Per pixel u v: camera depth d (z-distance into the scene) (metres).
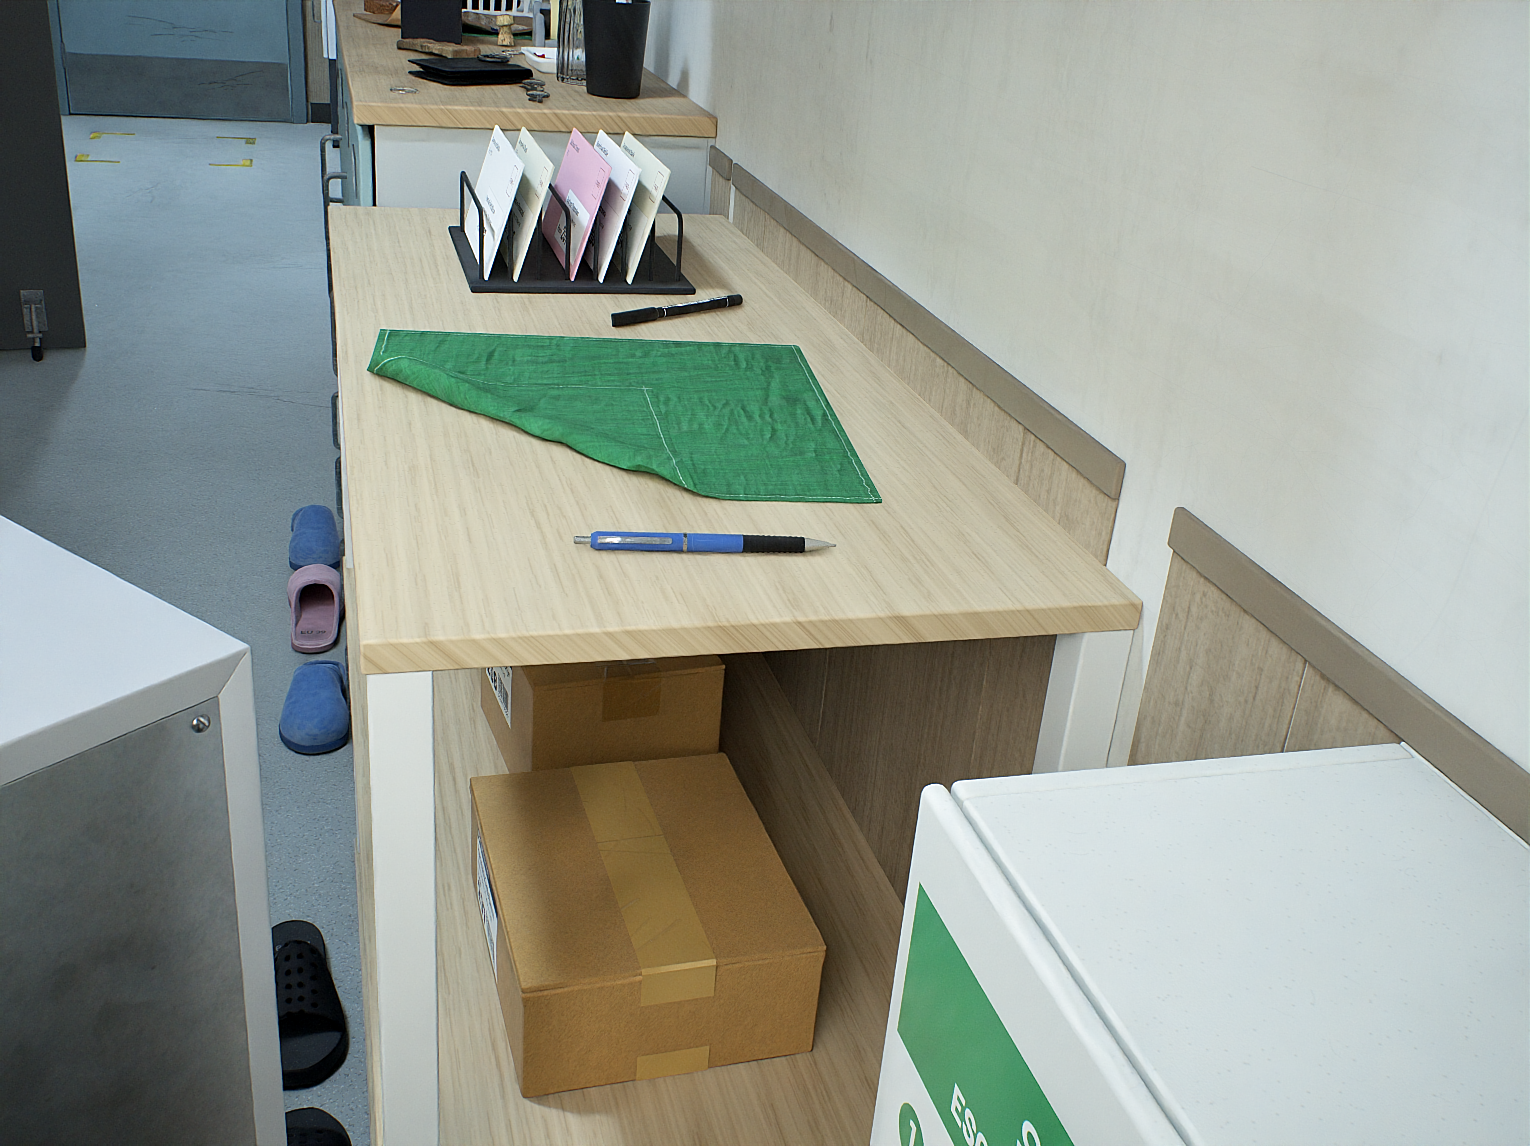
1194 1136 0.403
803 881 1.188
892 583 0.798
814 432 1.000
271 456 3.222
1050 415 0.887
